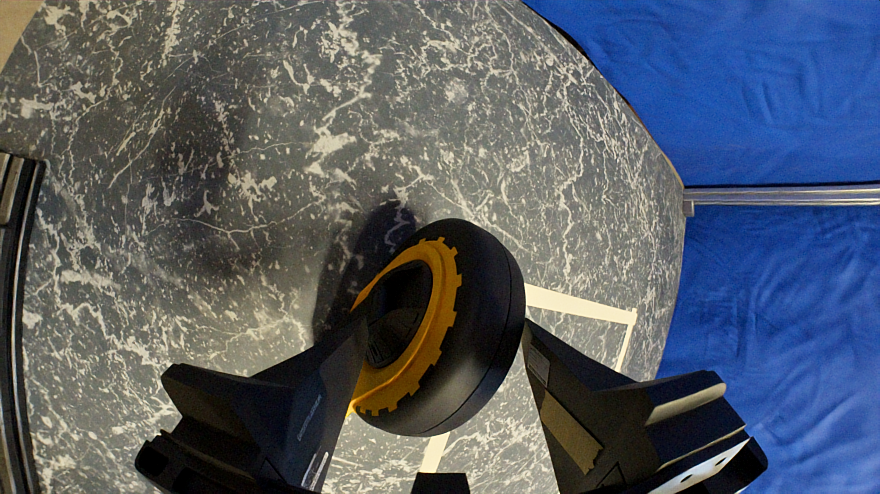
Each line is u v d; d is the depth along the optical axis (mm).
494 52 231
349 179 183
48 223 75
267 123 154
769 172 292
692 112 297
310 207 172
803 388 200
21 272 62
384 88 188
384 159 192
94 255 97
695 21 161
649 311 421
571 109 284
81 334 89
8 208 51
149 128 112
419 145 203
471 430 244
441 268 125
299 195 168
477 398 101
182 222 132
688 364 439
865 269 148
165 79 111
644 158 385
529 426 284
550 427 84
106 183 99
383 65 185
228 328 150
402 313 122
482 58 225
